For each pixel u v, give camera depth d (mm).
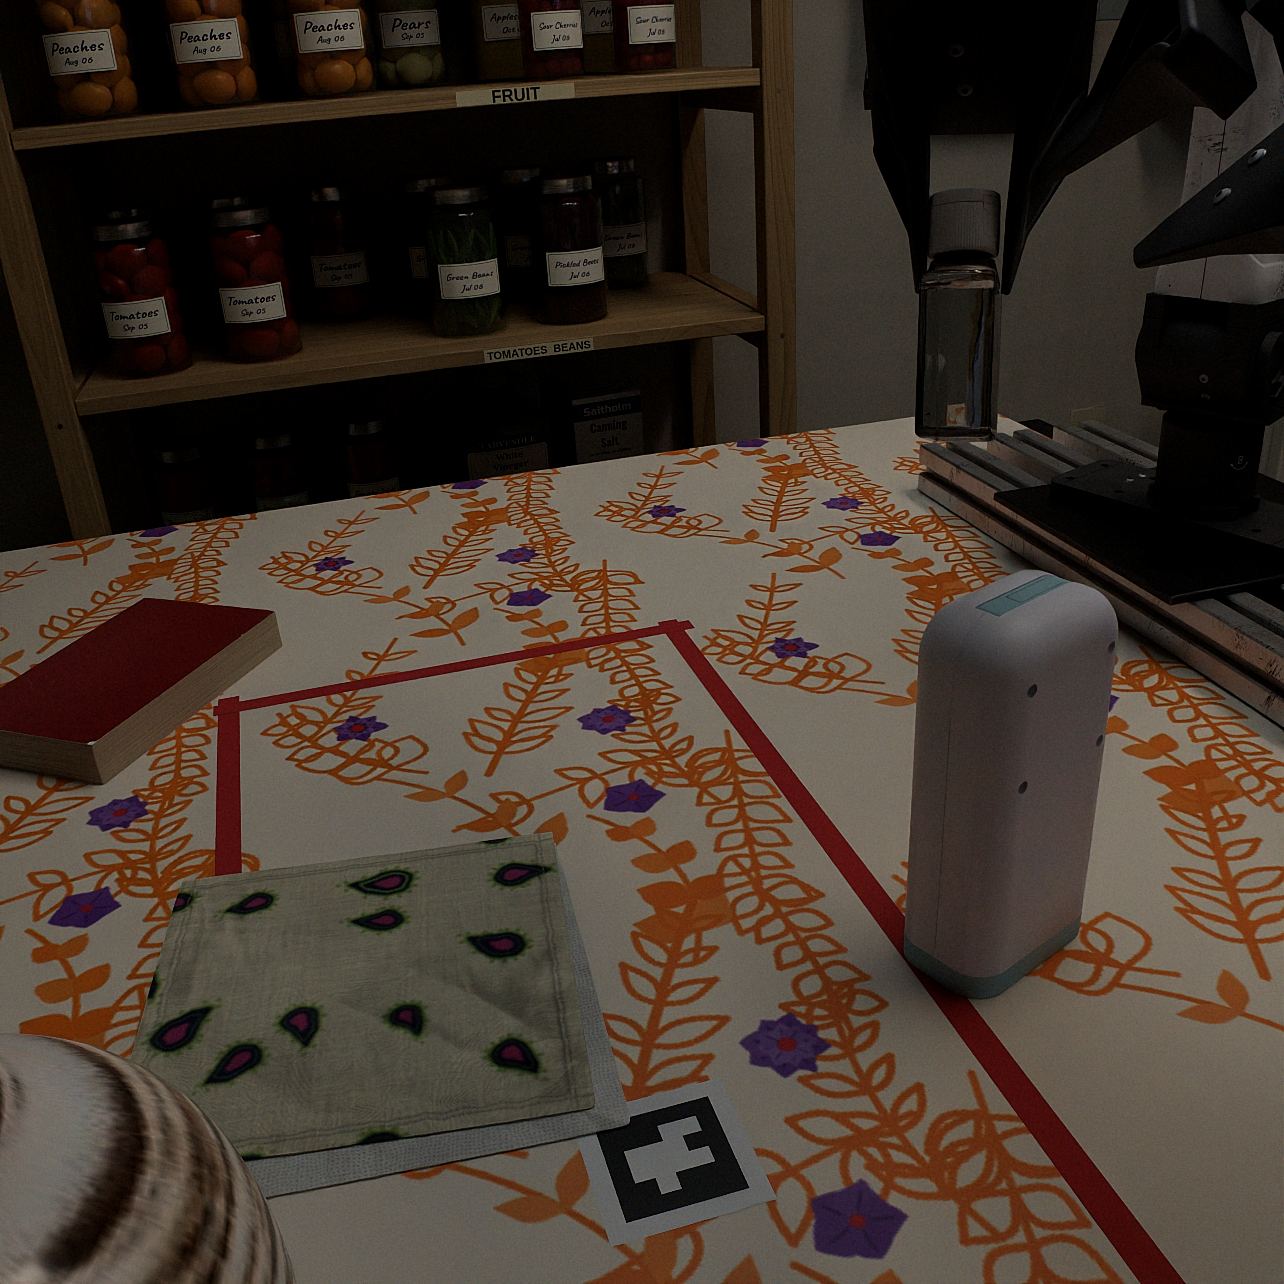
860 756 653
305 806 641
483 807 631
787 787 630
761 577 874
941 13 416
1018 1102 436
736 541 938
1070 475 862
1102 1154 413
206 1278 165
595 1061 466
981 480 913
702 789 634
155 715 708
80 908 572
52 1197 159
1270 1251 373
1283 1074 437
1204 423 758
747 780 639
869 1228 393
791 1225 396
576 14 1364
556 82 1317
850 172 1833
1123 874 549
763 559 903
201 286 1670
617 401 1767
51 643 847
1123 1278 370
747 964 512
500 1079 459
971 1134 425
